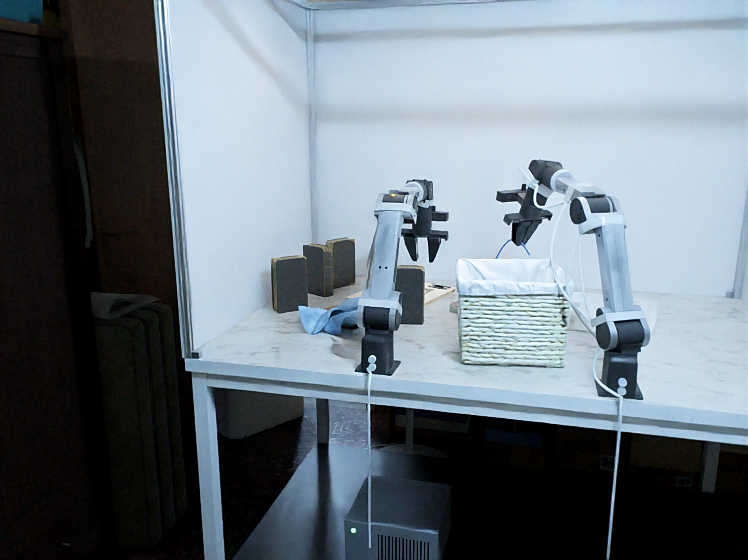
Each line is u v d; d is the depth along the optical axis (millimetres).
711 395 1410
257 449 3047
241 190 1878
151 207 2928
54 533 2013
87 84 2469
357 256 2454
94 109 2515
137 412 2204
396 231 1556
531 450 2767
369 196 2388
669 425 1379
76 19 2394
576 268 2264
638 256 2204
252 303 1993
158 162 2965
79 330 2073
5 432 1813
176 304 3182
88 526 2164
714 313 1985
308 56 2305
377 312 1518
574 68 2119
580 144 2168
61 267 1980
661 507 2192
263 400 3200
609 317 1391
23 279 1840
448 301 2117
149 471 2275
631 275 2224
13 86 1769
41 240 1896
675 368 1558
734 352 1662
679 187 2124
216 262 1761
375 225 2408
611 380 1390
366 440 3127
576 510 2174
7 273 1785
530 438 2746
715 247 2139
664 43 2040
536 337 1540
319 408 2589
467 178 2285
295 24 2190
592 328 1834
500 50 2162
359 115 2328
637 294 2195
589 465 2841
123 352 2152
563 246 2258
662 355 1642
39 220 1884
